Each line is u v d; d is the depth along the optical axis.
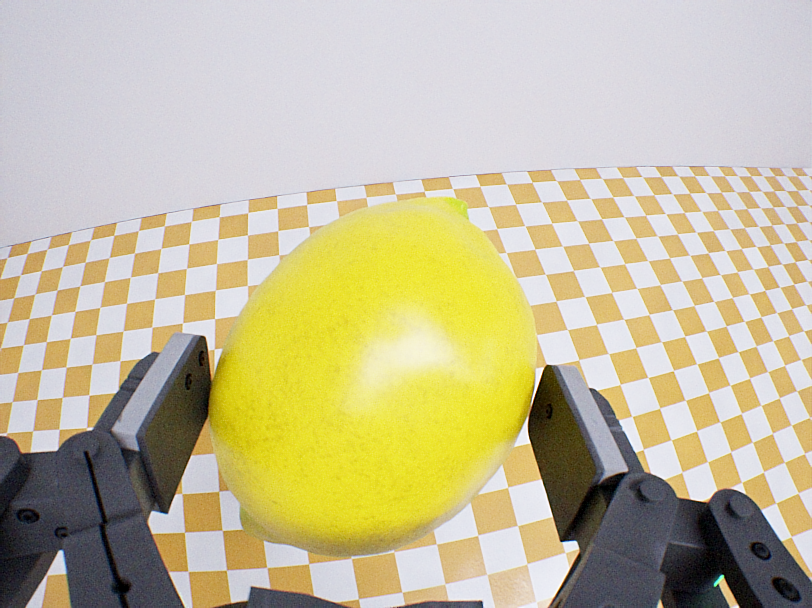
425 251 0.098
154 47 0.373
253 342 0.097
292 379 0.091
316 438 0.088
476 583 0.349
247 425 0.093
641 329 0.487
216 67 0.410
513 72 0.479
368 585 0.346
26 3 0.306
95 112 0.408
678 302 0.509
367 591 0.343
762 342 0.483
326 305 0.093
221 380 0.101
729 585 0.060
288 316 0.095
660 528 0.067
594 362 0.464
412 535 0.100
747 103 0.548
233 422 0.096
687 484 0.394
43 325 0.455
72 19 0.325
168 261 0.509
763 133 0.603
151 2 0.336
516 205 0.575
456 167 0.585
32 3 0.307
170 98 0.423
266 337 0.096
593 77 0.495
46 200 0.477
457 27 0.425
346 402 0.087
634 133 0.578
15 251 0.510
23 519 0.061
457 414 0.092
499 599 0.342
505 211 0.568
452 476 0.094
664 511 0.070
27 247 0.514
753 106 0.554
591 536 0.080
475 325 0.095
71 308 0.470
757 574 0.058
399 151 0.548
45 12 0.314
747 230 0.584
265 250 0.522
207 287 0.493
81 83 0.377
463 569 0.356
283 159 0.524
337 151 0.530
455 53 0.450
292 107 0.469
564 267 0.527
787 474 0.394
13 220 0.484
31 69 0.348
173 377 0.090
